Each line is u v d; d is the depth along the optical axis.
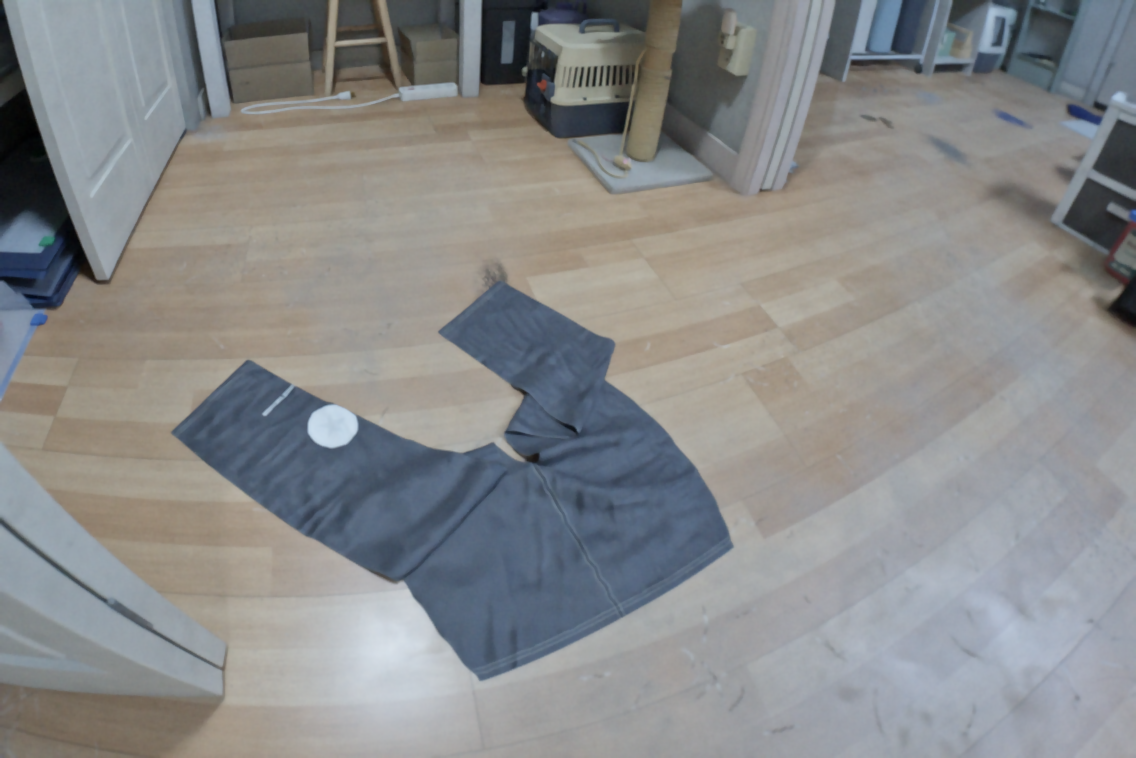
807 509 0.425
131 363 0.787
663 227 1.017
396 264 1.000
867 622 0.275
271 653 0.393
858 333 0.647
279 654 0.392
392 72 2.021
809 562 0.365
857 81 1.732
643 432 0.591
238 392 0.734
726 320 0.754
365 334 0.839
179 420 0.687
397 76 1.824
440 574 0.469
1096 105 1.252
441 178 1.281
